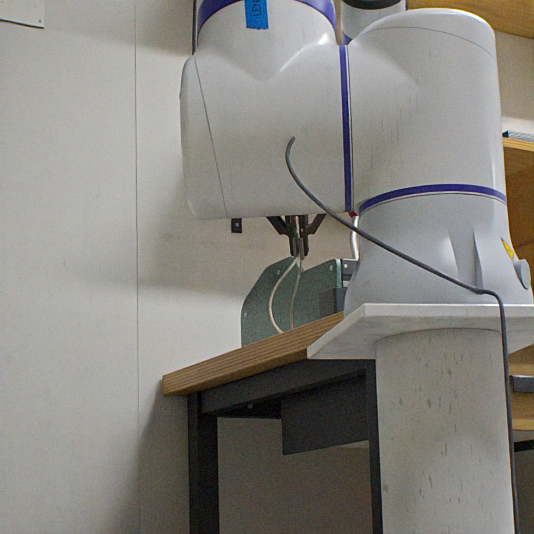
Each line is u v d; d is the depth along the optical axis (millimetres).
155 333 2410
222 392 2261
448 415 1177
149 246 2437
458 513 1159
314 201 1183
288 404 2173
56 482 2254
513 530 1188
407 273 1183
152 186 2464
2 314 2258
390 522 1200
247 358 2092
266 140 1235
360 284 1222
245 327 2411
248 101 1238
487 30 1271
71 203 2367
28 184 2329
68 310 2325
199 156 1243
